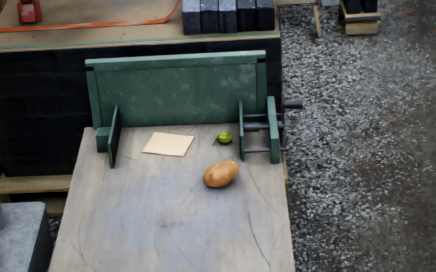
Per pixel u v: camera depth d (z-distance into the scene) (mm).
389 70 3823
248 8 2788
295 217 2977
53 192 3189
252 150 2505
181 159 2558
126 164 2560
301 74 3852
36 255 2405
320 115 3535
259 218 2280
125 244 2233
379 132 3393
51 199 3152
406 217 2916
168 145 2626
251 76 2628
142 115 2717
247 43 2791
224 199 2366
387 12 4346
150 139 2661
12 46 2881
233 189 2404
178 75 2640
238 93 2660
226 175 2377
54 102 2942
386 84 3718
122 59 2635
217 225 2270
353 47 4041
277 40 2780
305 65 3936
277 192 2374
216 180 2376
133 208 2366
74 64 2865
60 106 2948
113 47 2826
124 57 2646
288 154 3317
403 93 3639
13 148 3045
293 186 3119
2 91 2931
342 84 3758
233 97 2668
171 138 2659
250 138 2626
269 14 2791
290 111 3594
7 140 3030
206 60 2607
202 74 2634
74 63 2863
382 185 3085
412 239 2815
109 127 2633
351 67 3878
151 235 2256
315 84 3778
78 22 3009
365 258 2756
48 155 3053
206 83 2649
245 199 2359
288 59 4004
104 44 2836
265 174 2454
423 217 2909
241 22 2814
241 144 2492
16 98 2942
